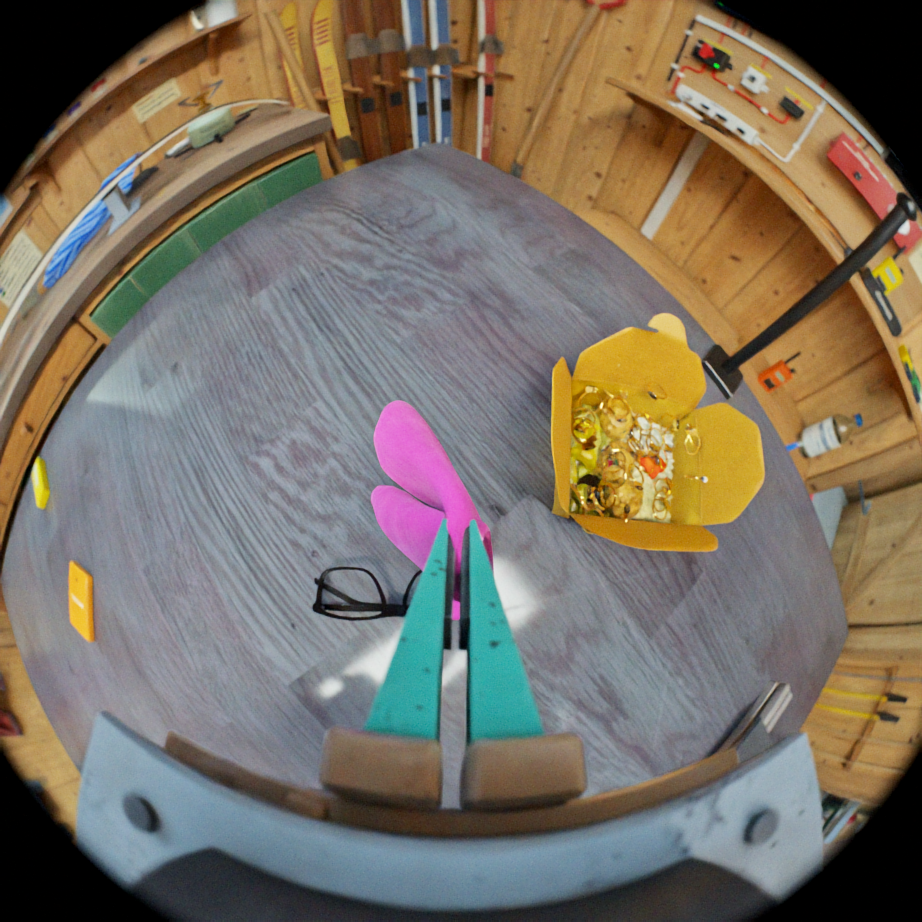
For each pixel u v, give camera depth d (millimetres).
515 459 313
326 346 328
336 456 303
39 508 242
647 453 283
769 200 349
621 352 242
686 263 730
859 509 989
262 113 357
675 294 681
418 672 54
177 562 266
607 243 398
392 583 282
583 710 262
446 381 326
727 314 716
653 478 277
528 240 384
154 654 236
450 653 271
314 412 311
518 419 322
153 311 334
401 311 342
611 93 418
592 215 731
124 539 262
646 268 693
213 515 281
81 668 199
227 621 259
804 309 189
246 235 370
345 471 301
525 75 514
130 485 277
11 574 186
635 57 246
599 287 372
